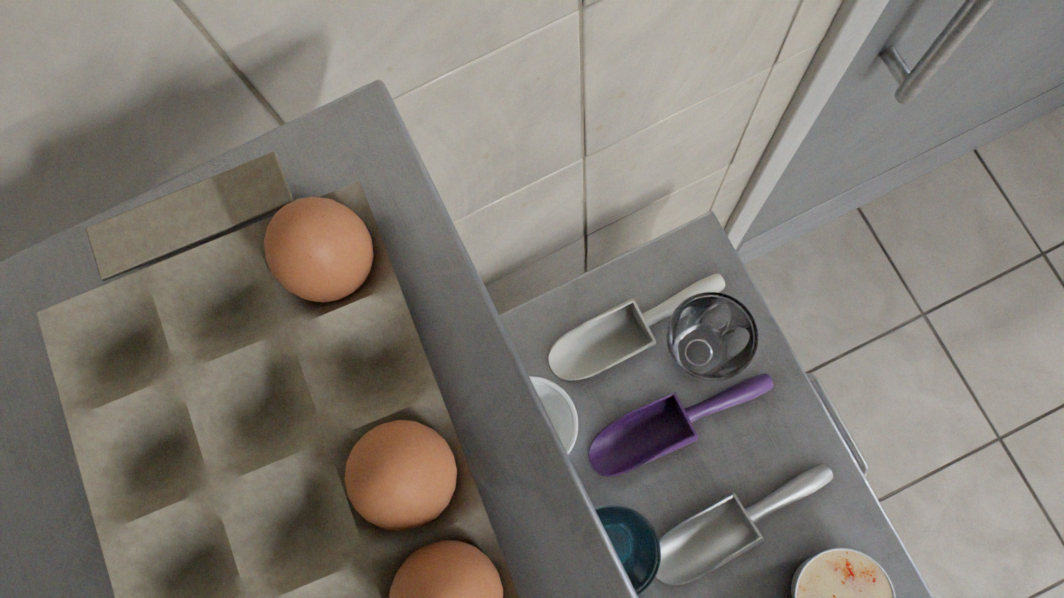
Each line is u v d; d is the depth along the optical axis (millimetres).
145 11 373
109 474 348
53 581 356
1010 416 1749
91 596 354
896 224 1849
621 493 893
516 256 982
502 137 667
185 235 359
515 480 352
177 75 422
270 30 423
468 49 525
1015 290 1802
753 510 850
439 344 366
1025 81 1428
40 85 385
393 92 530
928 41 962
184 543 348
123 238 361
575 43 582
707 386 910
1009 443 1738
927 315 1804
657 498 890
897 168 1621
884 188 1768
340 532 337
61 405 372
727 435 898
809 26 749
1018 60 1260
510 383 361
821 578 806
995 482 1725
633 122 765
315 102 500
